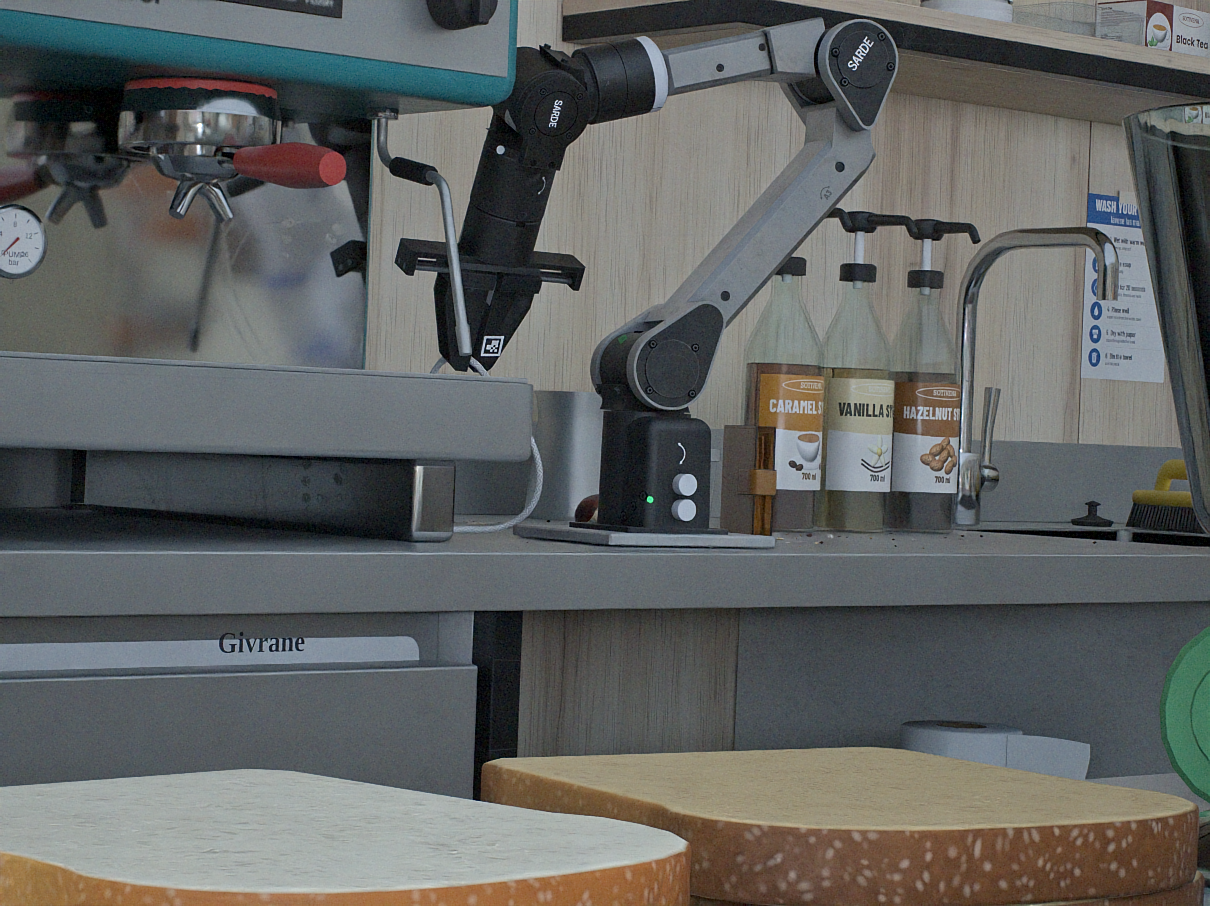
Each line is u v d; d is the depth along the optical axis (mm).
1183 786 779
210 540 2030
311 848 426
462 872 409
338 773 1981
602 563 2089
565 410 2752
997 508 3300
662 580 2126
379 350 2762
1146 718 2663
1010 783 542
